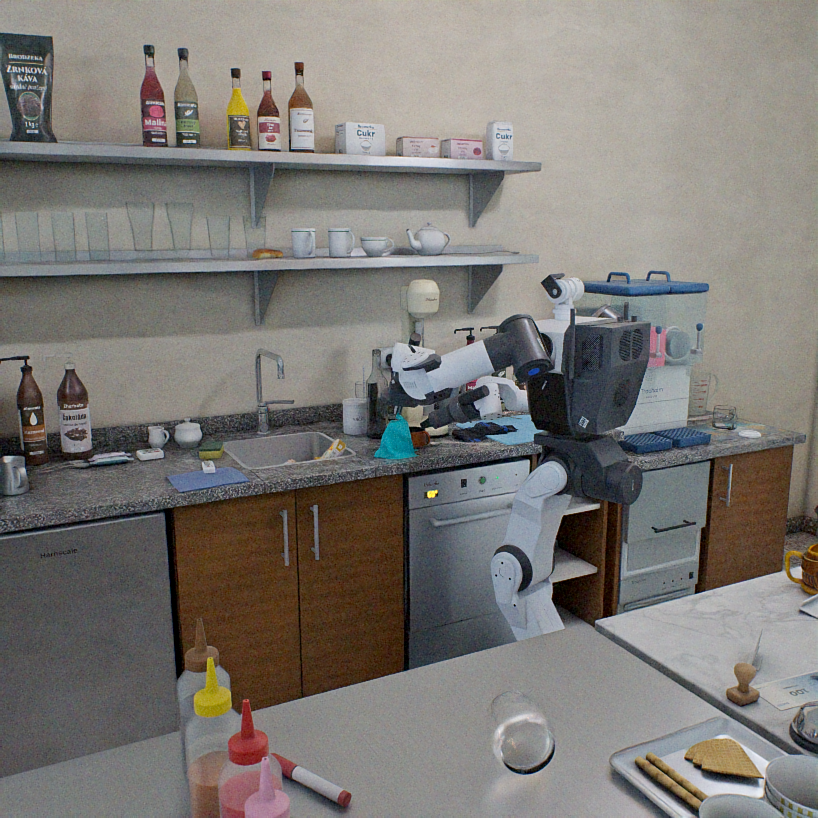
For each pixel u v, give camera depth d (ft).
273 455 9.404
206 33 8.738
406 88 9.856
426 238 9.720
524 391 8.328
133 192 8.706
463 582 9.171
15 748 7.245
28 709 7.233
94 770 3.588
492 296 10.937
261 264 8.632
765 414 13.758
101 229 8.633
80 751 7.513
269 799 2.557
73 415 8.310
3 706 7.133
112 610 7.404
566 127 10.965
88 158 7.981
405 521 8.799
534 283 11.198
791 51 12.511
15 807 3.359
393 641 8.878
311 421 10.055
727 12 11.821
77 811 3.335
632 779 3.439
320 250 9.729
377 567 8.614
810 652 4.563
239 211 9.240
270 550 8.032
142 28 8.454
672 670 4.397
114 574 7.352
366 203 9.899
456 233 10.521
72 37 8.187
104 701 7.527
